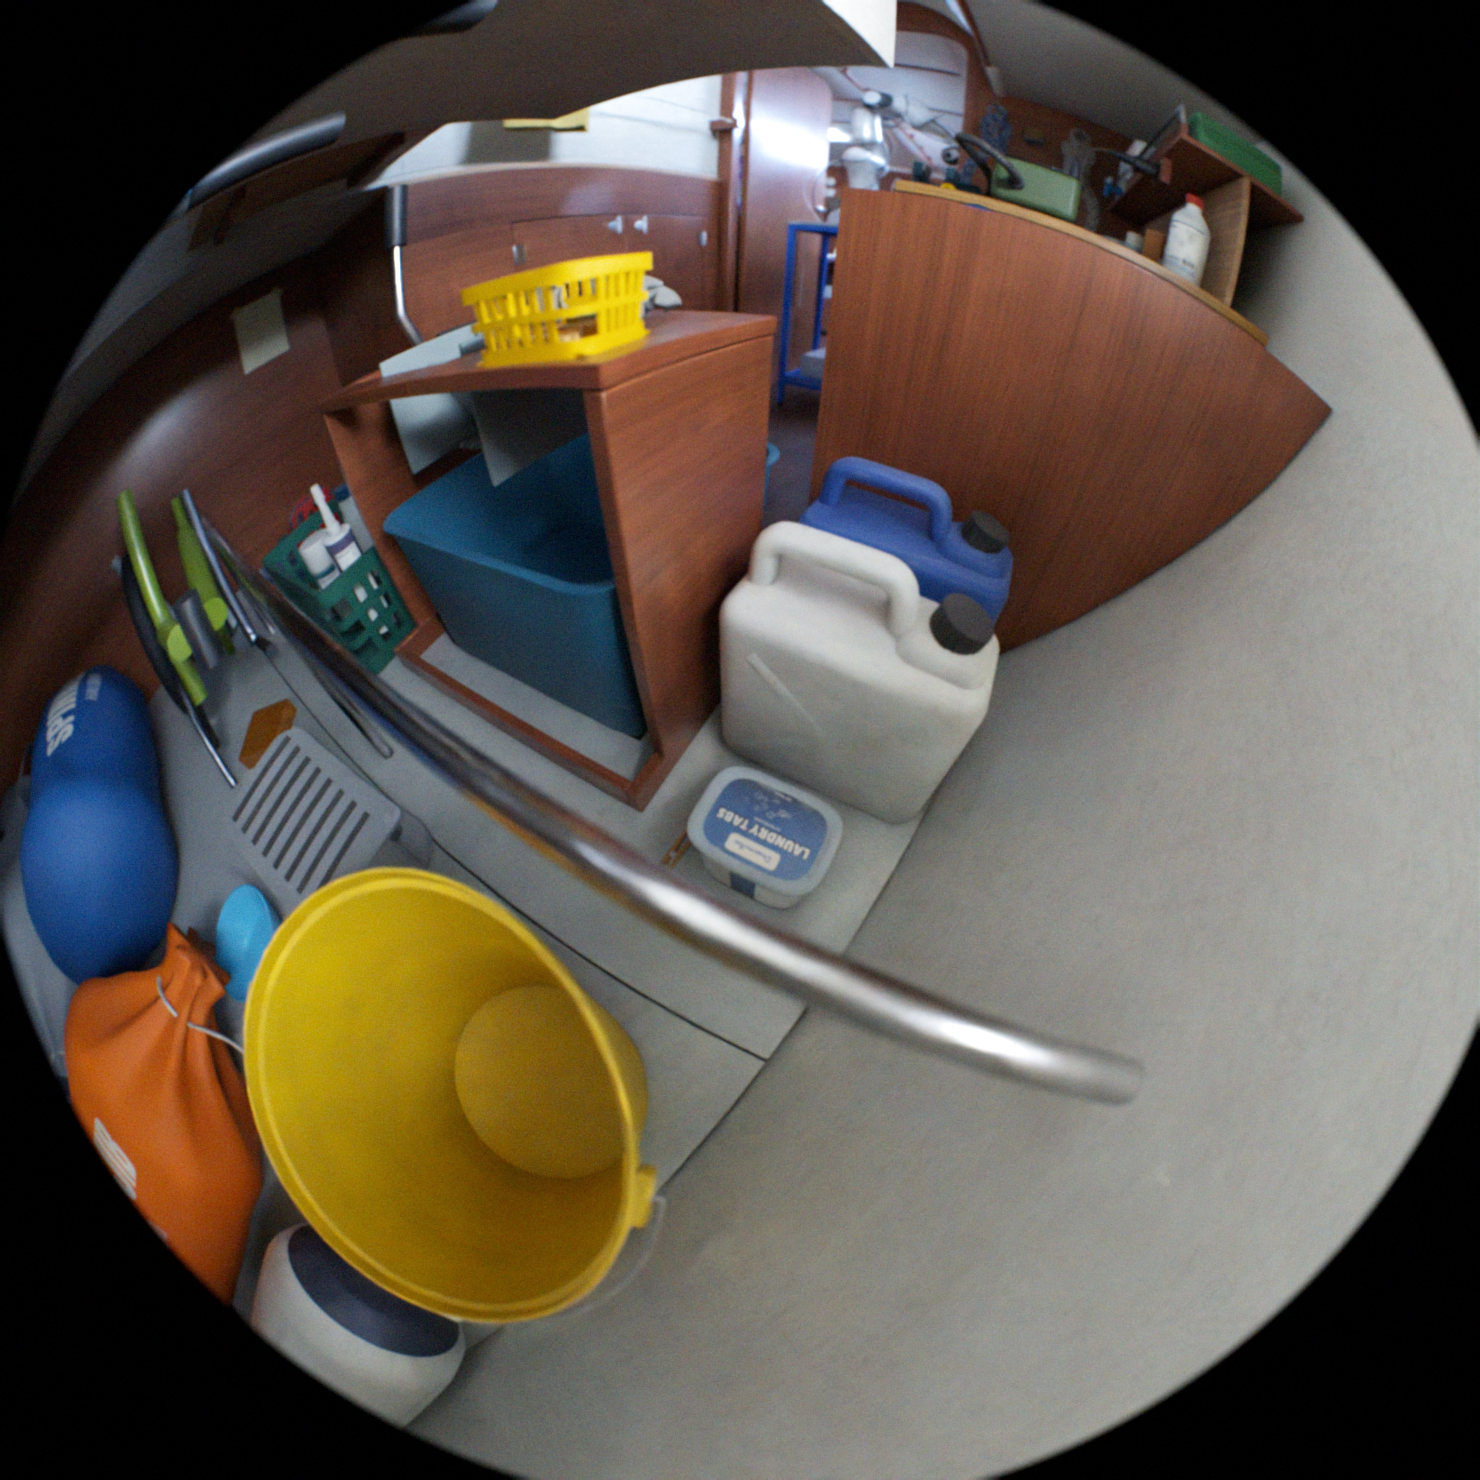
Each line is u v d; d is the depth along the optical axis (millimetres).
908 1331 101
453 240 519
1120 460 389
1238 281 278
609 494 263
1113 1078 117
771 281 1514
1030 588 581
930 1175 199
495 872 461
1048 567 544
